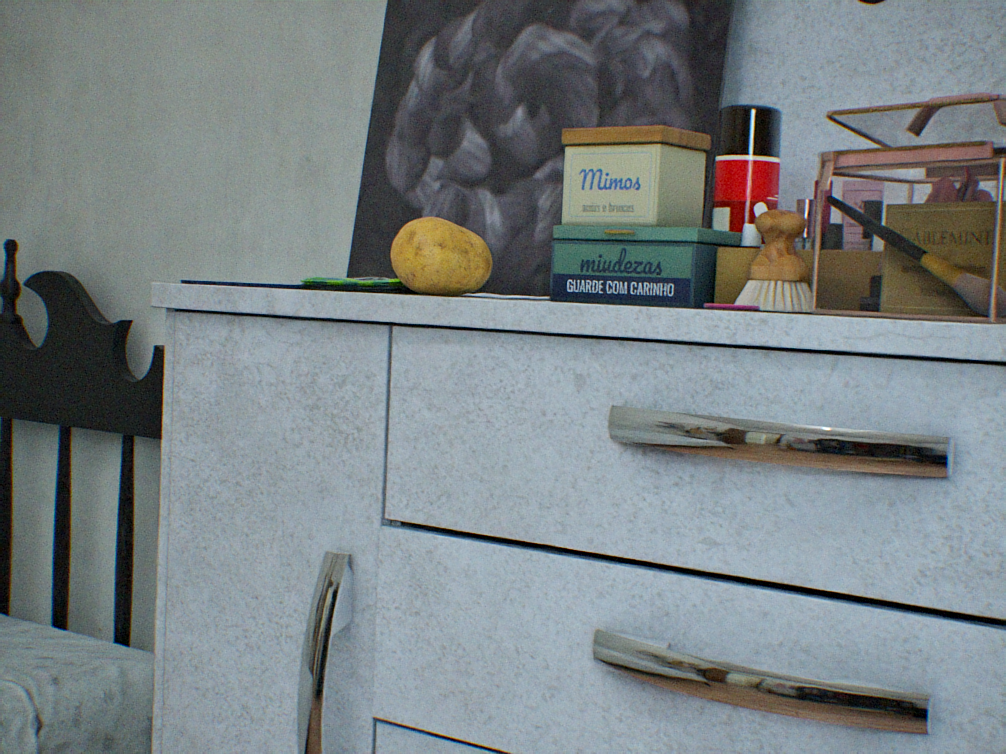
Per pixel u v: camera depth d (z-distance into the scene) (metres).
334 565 1.406
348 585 1.412
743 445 1.127
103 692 2.012
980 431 1.066
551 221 1.709
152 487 2.302
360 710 1.415
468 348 1.331
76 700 1.977
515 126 1.757
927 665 1.085
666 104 1.642
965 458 1.073
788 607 1.148
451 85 1.821
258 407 1.486
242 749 1.509
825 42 1.588
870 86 1.560
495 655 1.312
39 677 1.987
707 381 1.193
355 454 1.412
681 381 1.206
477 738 1.326
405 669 1.373
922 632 1.087
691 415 1.161
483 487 1.325
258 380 1.485
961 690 1.071
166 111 2.266
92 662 2.080
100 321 2.277
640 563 1.702
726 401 1.183
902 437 1.076
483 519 1.326
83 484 2.398
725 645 1.180
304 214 2.104
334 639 1.433
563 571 1.269
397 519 1.384
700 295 1.409
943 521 1.083
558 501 1.279
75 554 2.413
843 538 1.128
